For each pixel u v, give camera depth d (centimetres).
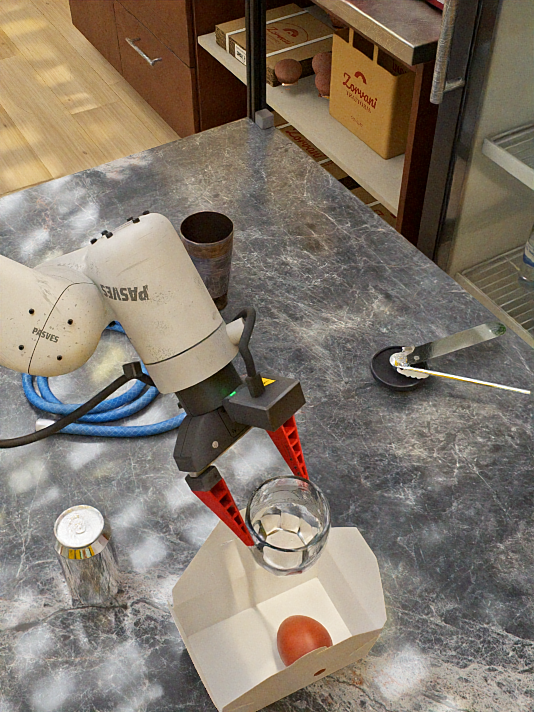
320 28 238.2
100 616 99.5
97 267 65.6
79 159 291.6
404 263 143.3
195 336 66.8
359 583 93.3
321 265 143.1
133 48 289.0
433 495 111.0
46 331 60.0
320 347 129.7
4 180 283.2
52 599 101.0
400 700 92.6
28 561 104.5
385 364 124.4
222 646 96.8
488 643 97.0
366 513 109.1
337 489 111.7
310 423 119.4
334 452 115.9
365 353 128.8
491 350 129.1
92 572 94.6
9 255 145.2
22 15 368.7
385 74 189.4
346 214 152.8
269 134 171.2
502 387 118.5
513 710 91.8
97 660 95.8
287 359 128.0
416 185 182.6
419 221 191.1
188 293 66.5
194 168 163.0
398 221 189.0
